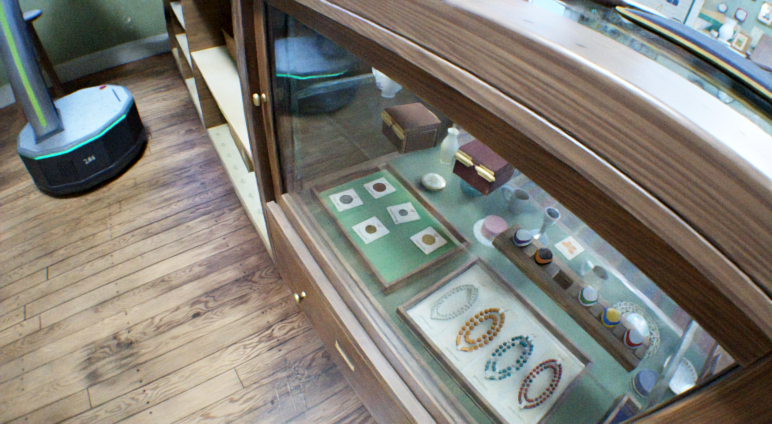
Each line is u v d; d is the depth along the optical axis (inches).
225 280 40.91
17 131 56.41
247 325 37.28
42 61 49.01
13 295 32.13
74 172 42.72
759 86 6.98
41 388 25.90
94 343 31.52
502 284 26.60
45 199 44.60
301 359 35.54
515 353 22.87
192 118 65.03
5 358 26.38
